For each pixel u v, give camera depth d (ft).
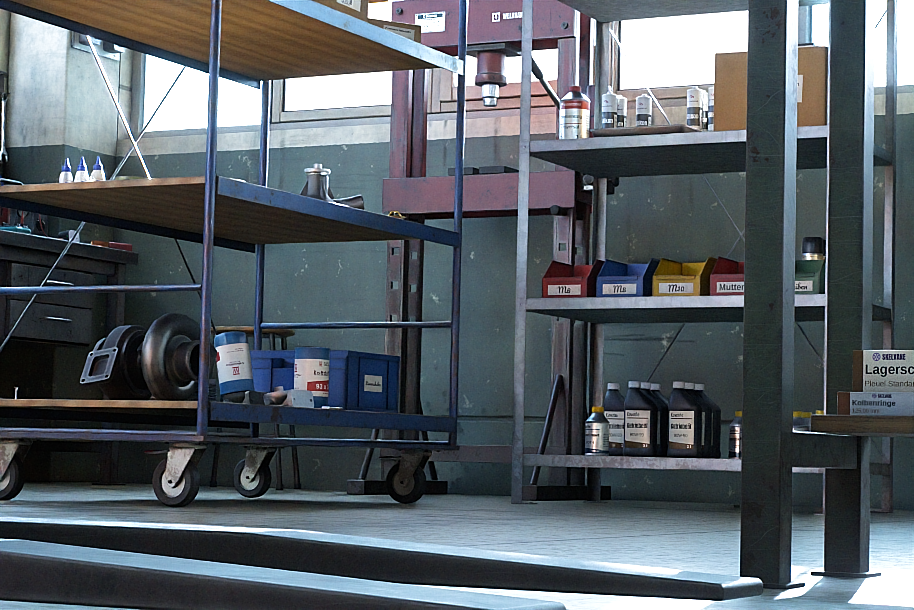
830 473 8.300
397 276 24.171
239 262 26.899
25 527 6.452
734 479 23.591
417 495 19.345
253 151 26.932
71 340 24.792
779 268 7.417
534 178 23.388
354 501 19.769
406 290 24.200
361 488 23.289
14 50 27.412
